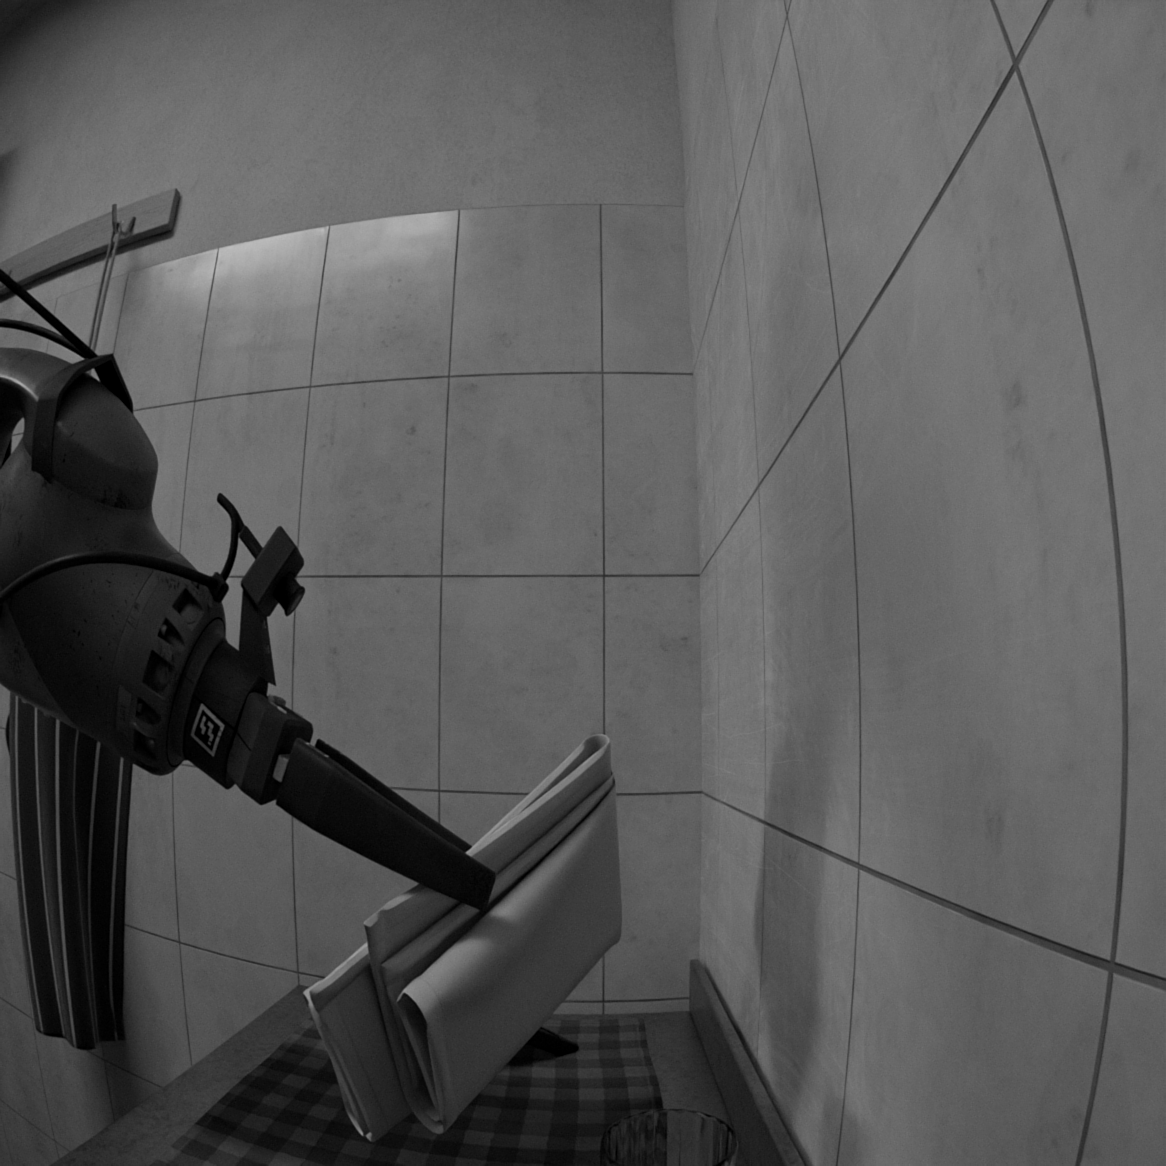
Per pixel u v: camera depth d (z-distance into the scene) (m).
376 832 0.340
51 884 0.686
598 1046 0.660
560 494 0.867
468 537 0.862
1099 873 0.131
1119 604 0.131
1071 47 0.122
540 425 0.879
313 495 0.873
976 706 0.209
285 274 0.918
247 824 0.819
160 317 0.918
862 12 0.264
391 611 0.852
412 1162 0.425
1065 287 0.148
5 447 0.365
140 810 0.821
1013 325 0.179
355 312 0.906
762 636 0.532
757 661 0.548
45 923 0.683
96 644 0.309
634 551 0.857
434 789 0.824
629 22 0.975
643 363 0.888
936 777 0.237
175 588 0.342
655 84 0.956
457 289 0.907
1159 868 0.106
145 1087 0.763
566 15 0.979
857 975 0.302
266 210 0.942
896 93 0.243
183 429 0.891
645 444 0.874
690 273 0.879
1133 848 0.118
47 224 0.969
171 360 0.907
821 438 0.384
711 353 0.743
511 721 0.833
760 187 0.494
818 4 0.321
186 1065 0.771
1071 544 0.154
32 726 0.729
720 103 0.622
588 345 0.892
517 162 0.939
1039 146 0.149
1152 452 0.116
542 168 0.937
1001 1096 0.159
